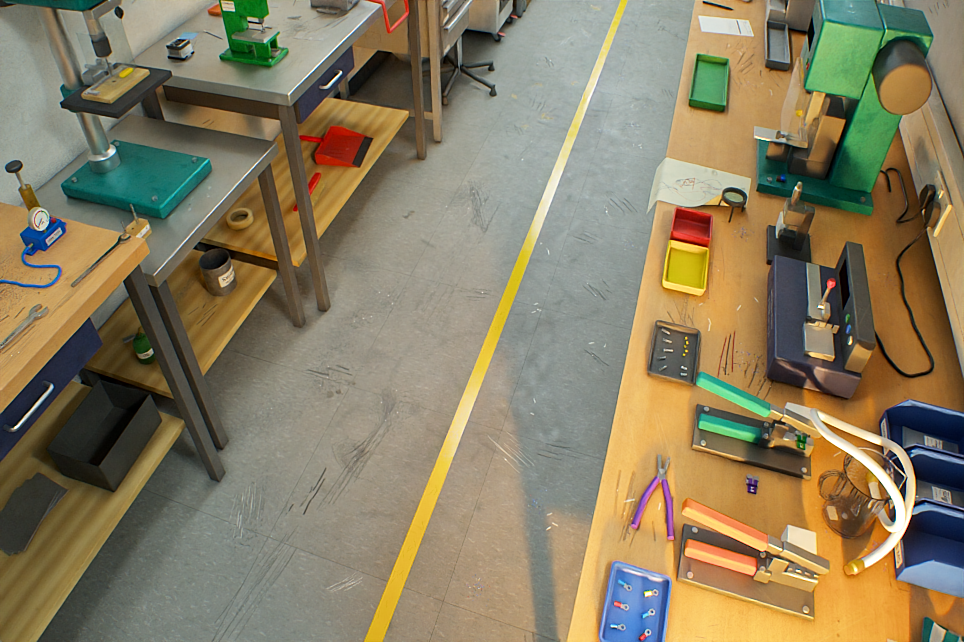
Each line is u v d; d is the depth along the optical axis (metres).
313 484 2.230
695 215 1.739
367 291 2.860
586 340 2.670
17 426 1.365
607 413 2.429
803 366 1.338
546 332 2.700
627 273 2.939
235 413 2.426
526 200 3.298
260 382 2.524
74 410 2.141
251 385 2.514
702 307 1.546
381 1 2.577
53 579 1.755
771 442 1.251
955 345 1.465
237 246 2.702
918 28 1.549
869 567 1.117
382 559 2.053
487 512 2.163
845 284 1.412
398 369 2.569
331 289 2.869
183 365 2.052
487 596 1.976
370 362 2.592
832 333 1.373
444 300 2.823
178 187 1.979
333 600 1.965
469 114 3.862
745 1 2.809
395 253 3.028
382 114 3.407
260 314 2.768
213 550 2.067
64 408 2.146
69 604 1.940
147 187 1.980
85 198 1.996
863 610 1.067
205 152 2.183
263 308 2.791
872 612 1.064
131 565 2.028
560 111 3.888
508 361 2.596
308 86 2.232
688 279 1.606
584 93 4.037
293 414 2.424
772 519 1.182
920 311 1.538
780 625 1.054
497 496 2.202
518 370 2.566
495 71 4.228
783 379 1.376
